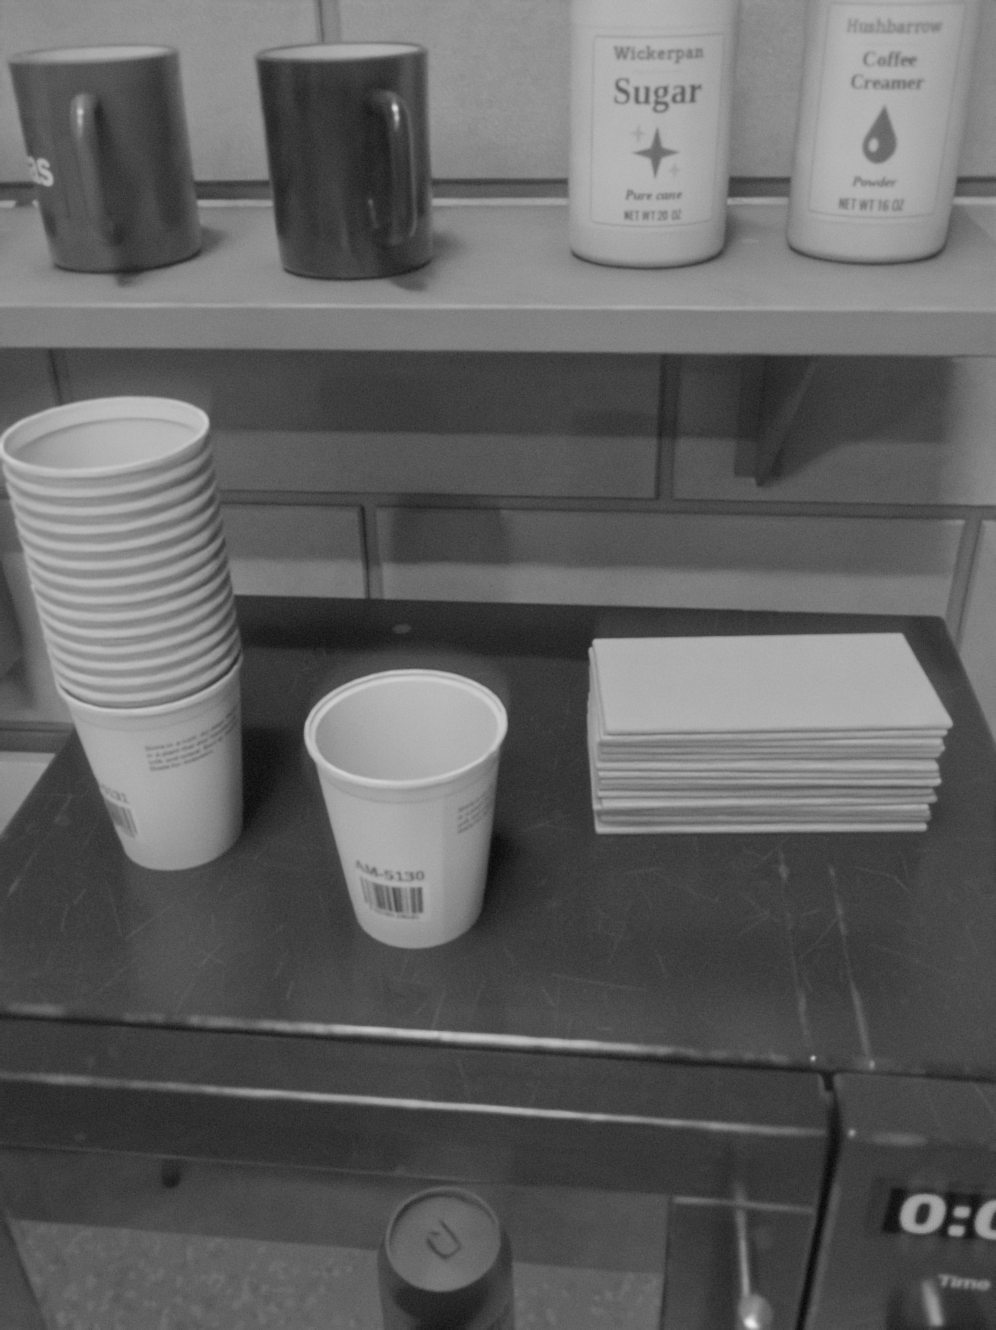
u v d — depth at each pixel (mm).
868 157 571
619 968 507
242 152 741
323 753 505
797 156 602
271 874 562
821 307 539
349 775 464
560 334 557
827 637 613
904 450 794
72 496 456
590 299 557
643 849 570
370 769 538
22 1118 482
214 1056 475
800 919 528
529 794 608
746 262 608
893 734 549
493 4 686
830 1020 480
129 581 476
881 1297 484
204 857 567
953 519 819
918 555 831
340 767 522
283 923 534
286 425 830
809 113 584
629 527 843
